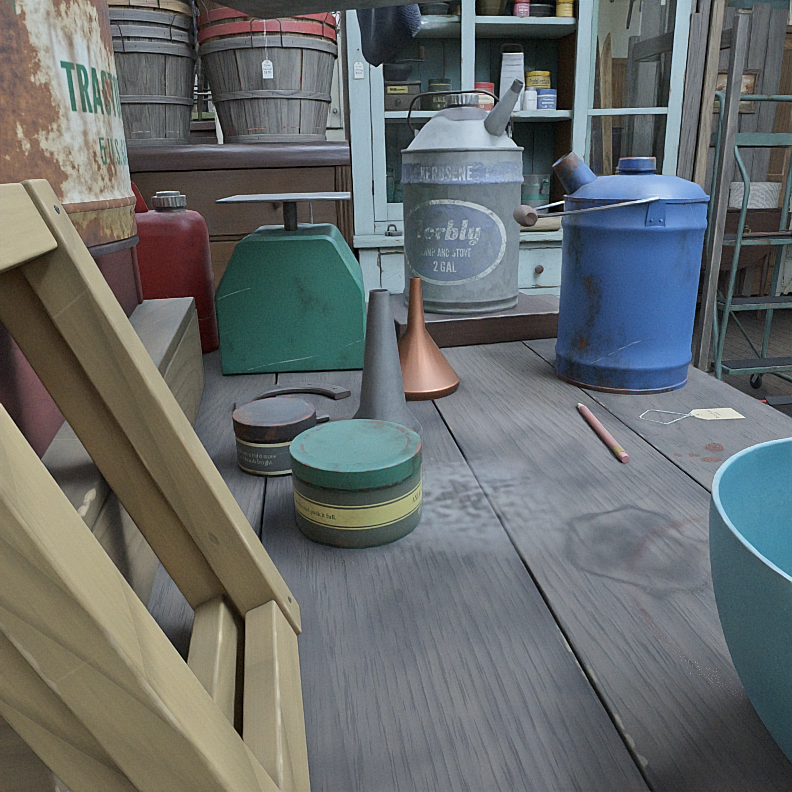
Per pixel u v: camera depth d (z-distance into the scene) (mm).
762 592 232
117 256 655
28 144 367
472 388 797
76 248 293
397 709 329
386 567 447
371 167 2290
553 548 464
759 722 313
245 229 2156
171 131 2170
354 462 460
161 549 351
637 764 297
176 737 191
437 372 768
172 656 205
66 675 177
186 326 716
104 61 426
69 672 177
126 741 188
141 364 310
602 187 720
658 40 2354
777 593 225
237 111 2112
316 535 476
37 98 367
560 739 309
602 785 284
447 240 957
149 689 184
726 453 605
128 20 1962
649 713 322
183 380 648
